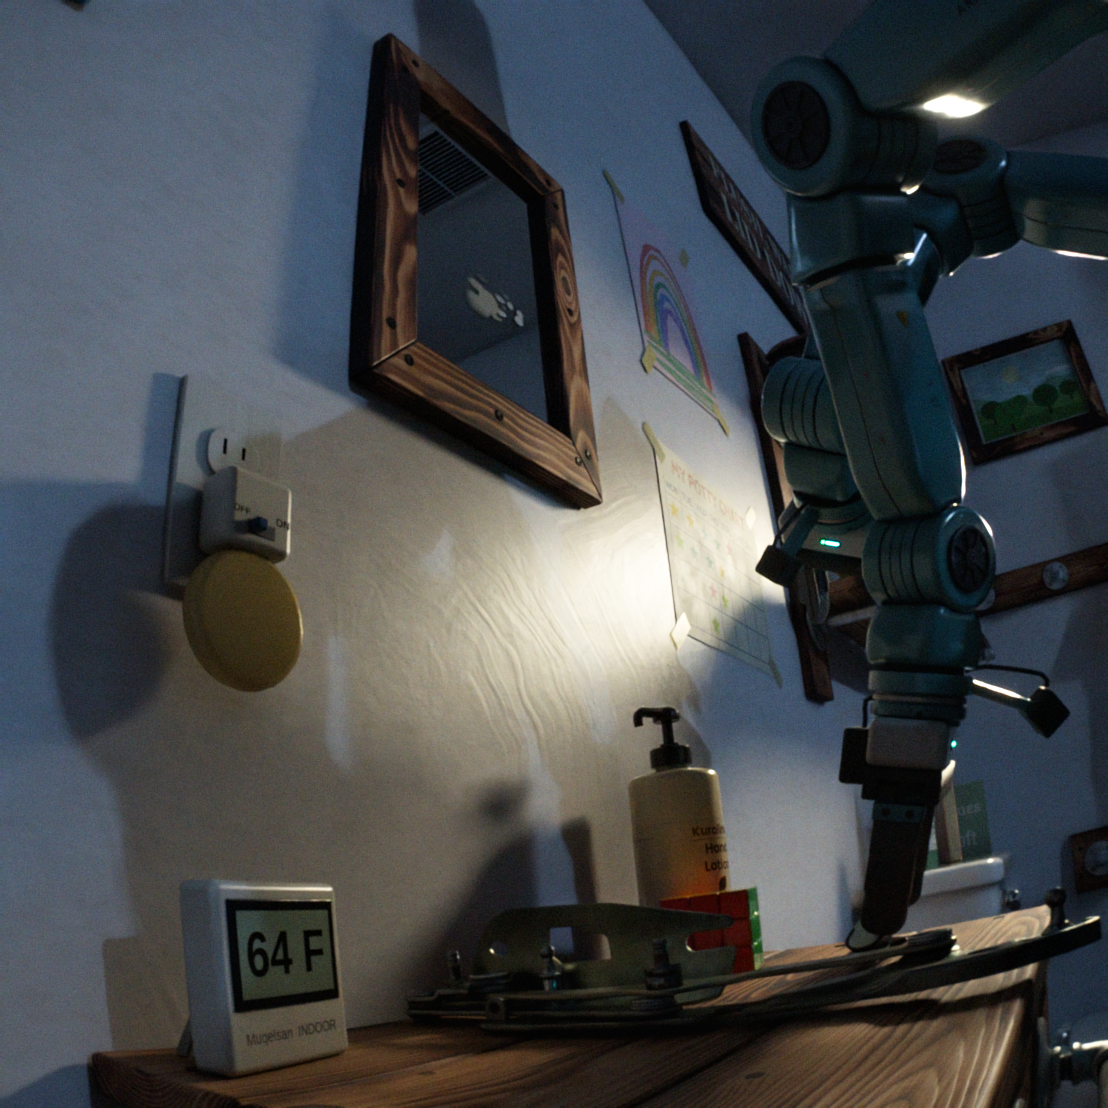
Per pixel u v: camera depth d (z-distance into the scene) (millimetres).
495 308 717
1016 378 2014
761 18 1769
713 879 612
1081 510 1861
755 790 948
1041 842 1726
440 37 798
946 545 509
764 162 516
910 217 505
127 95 429
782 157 499
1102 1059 328
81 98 397
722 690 937
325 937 334
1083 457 1883
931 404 518
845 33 429
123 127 424
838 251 502
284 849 412
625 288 1018
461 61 823
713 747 880
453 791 534
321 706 463
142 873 340
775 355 1384
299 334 522
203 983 274
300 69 583
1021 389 2001
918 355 516
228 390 461
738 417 1260
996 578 1930
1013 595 1897
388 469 565
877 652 541
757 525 1194
